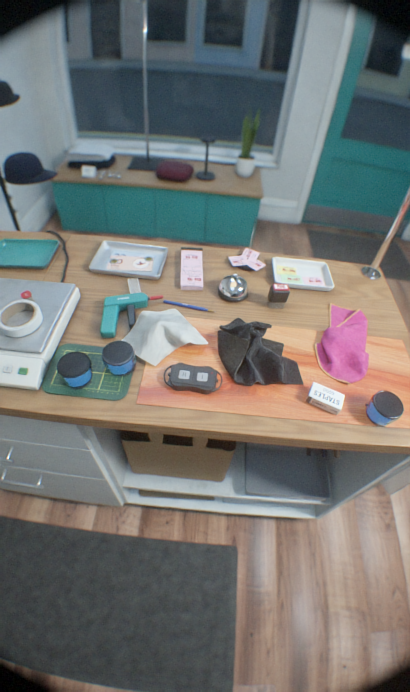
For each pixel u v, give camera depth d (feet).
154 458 3.385
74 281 2.844
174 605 3.739
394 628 3.632
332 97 7.047
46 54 6.585
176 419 2.082
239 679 3.266
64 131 8.156
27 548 3.978
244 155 7.811
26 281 2.563
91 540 4.135
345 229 9.786
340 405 2.135
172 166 7.595
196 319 2.650
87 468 3.008
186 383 2.176
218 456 3.209
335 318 2.783
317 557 4.205
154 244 3.283
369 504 4.697
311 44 6.260
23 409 2.039
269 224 9.563
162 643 3.462
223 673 3.296
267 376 2.292
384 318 2.846
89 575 3.867
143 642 3.454
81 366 2.095
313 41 6.205
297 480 3.894
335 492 3.724
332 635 3.602
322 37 6.112
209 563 4.081
